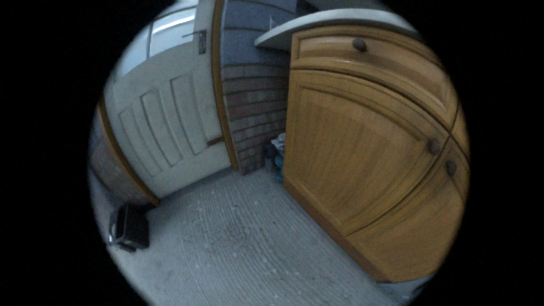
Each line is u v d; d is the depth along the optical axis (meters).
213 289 0.234
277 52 0.405
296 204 0.686
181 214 0.532
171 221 0.467
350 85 0.177
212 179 0.794
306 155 0.422
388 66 0.079
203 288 0.217
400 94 0.096
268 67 0.451
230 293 0.243
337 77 0.192
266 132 0.741
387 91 0.113
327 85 0.225
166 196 0.597
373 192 0.230
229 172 0.862
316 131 0.334
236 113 0.534
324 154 0.344
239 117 0.560
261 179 0.832
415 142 0.100
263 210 0.647
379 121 0.164
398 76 0.072
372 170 0.216
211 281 0.271
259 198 0.710
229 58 0.316
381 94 0.128
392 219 0.173
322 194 0.424
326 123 0.290
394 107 0.116
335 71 0.189
